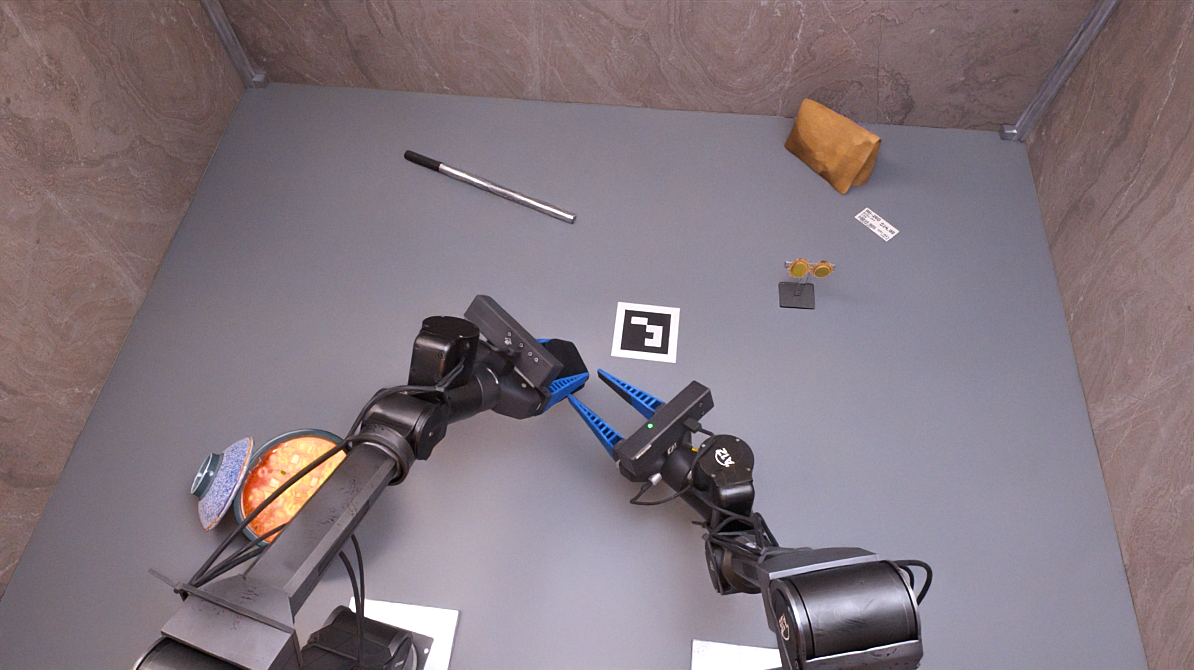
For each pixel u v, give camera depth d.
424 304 1.133
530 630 0.900
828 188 1.227
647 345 1.089
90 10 0.988
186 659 0.489
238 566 0.945
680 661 0.879
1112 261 1.001
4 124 0.873
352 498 0.604
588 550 0.945
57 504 0.990
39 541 0.966
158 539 0.964
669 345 1.089
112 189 1.059
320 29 1.264
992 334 1.086
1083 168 1.088
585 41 1.222
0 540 0.923
